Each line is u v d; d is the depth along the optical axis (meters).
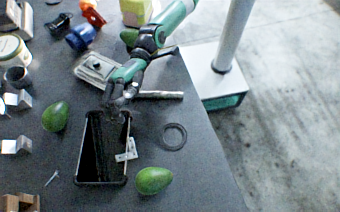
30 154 0.653
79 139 0.678
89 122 0.669
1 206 0.478
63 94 0.756
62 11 0.961
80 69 0.759
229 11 1.173
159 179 0.562
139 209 0.585
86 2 0.919
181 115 0.722
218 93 1.473
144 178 0.559
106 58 0.804
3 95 0.693
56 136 0.681
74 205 0.588
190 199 0.598
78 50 0.853
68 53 0.845
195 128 0.701
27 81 0.756
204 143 0.677
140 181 0.560
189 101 0.749
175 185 0.616
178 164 0.644
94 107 0.733
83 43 0.823
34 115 0.715
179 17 0.755
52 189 0.606
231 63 1.592
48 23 0.855
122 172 0.596
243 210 0.587
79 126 0.699
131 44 0.822
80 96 0.753
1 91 0.758
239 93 1.511
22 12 0.884
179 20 0.759
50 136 0.681
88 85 0.775
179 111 0.729
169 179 0.578
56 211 0.580
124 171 0.595
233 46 1.337
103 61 0.764
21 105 0.707
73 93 0.758
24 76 0.736
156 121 0.711
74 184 0.580
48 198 0.595
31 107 0.729
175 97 0.734
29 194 0.570
